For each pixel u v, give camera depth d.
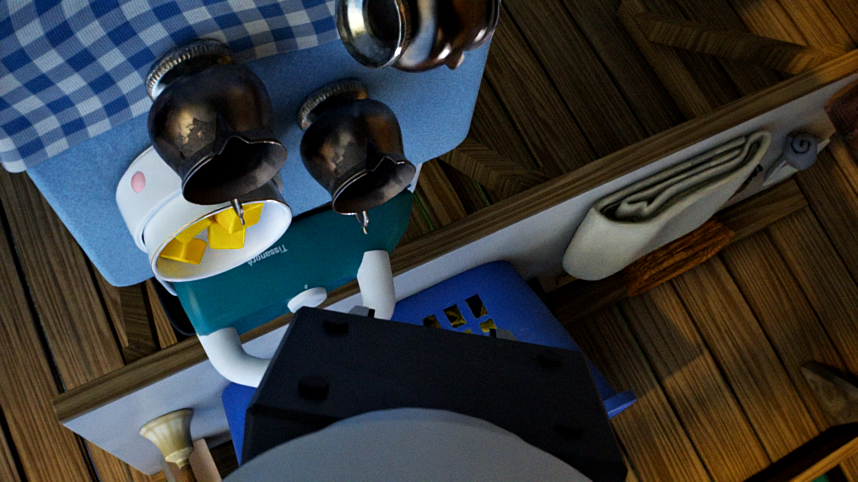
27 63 0.494
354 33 0.569
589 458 0.168
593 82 1.889
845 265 1.804
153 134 0.544
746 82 1.925
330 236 0.917
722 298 1.748
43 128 0.556
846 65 1.319
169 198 0.626
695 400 1.675
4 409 1.564
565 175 1.212
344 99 0.689
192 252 0.675
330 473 0.122
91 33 0.501
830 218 1.830
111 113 0.580
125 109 0.584
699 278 1.758
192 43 0.550
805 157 1.455
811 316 1.752
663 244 1.492
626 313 1.722
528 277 1.513
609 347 1.696
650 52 1.890
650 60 1.904
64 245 1.677
